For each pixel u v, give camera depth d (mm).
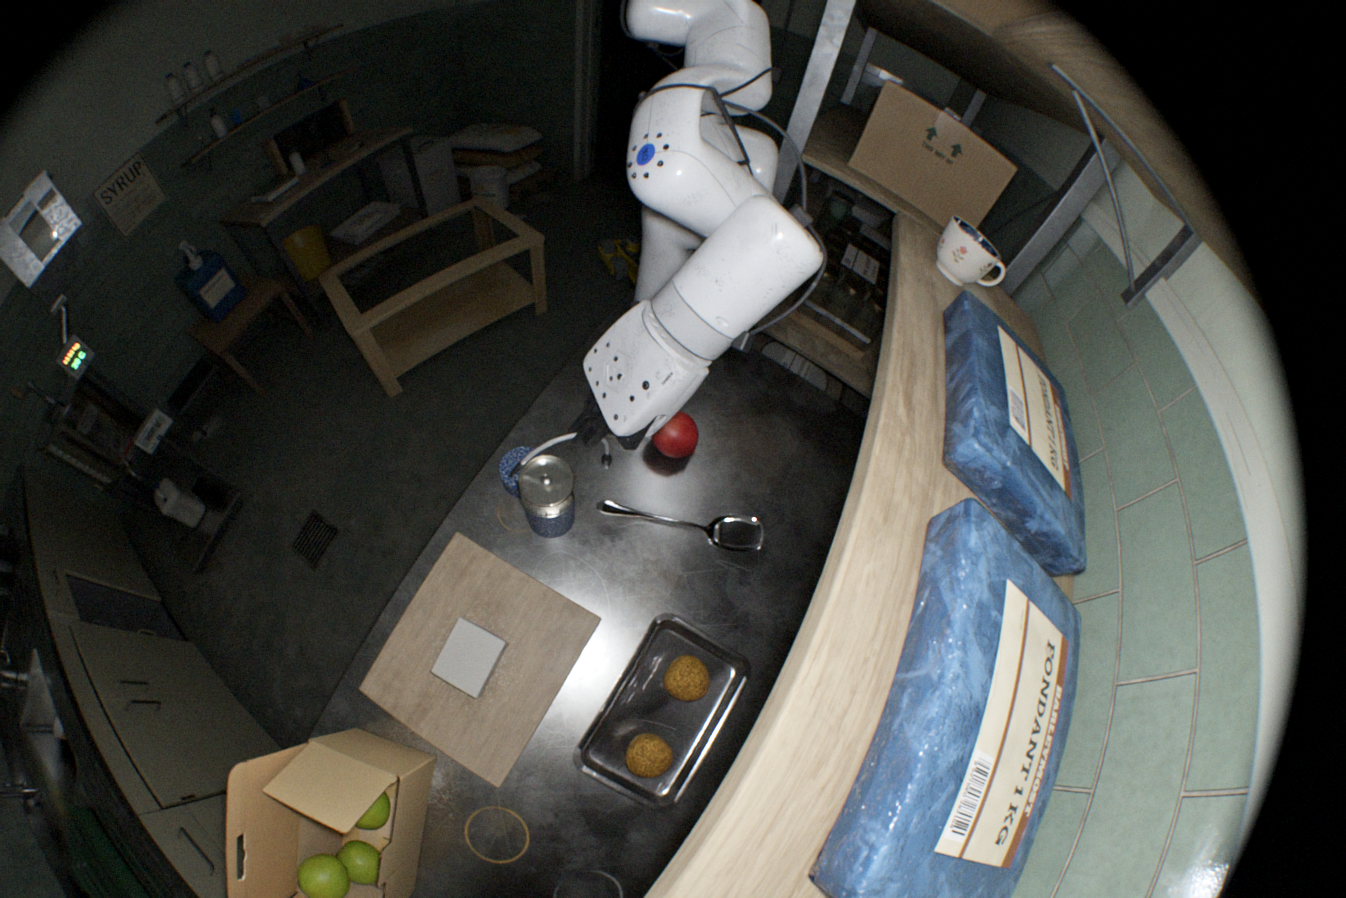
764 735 159
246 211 1130
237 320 1374
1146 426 101
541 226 2080
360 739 464
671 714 529
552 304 1866
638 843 480
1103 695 111
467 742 501
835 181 898
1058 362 228
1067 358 211
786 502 617
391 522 1543
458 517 601
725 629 563
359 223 1740
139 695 751
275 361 1794
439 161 1771
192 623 1398
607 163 2393
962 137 206
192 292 1126
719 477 626
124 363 1113
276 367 1781
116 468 1037
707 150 195
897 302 237
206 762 802
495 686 522
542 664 531
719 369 685
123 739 569
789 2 536
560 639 541
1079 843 74
